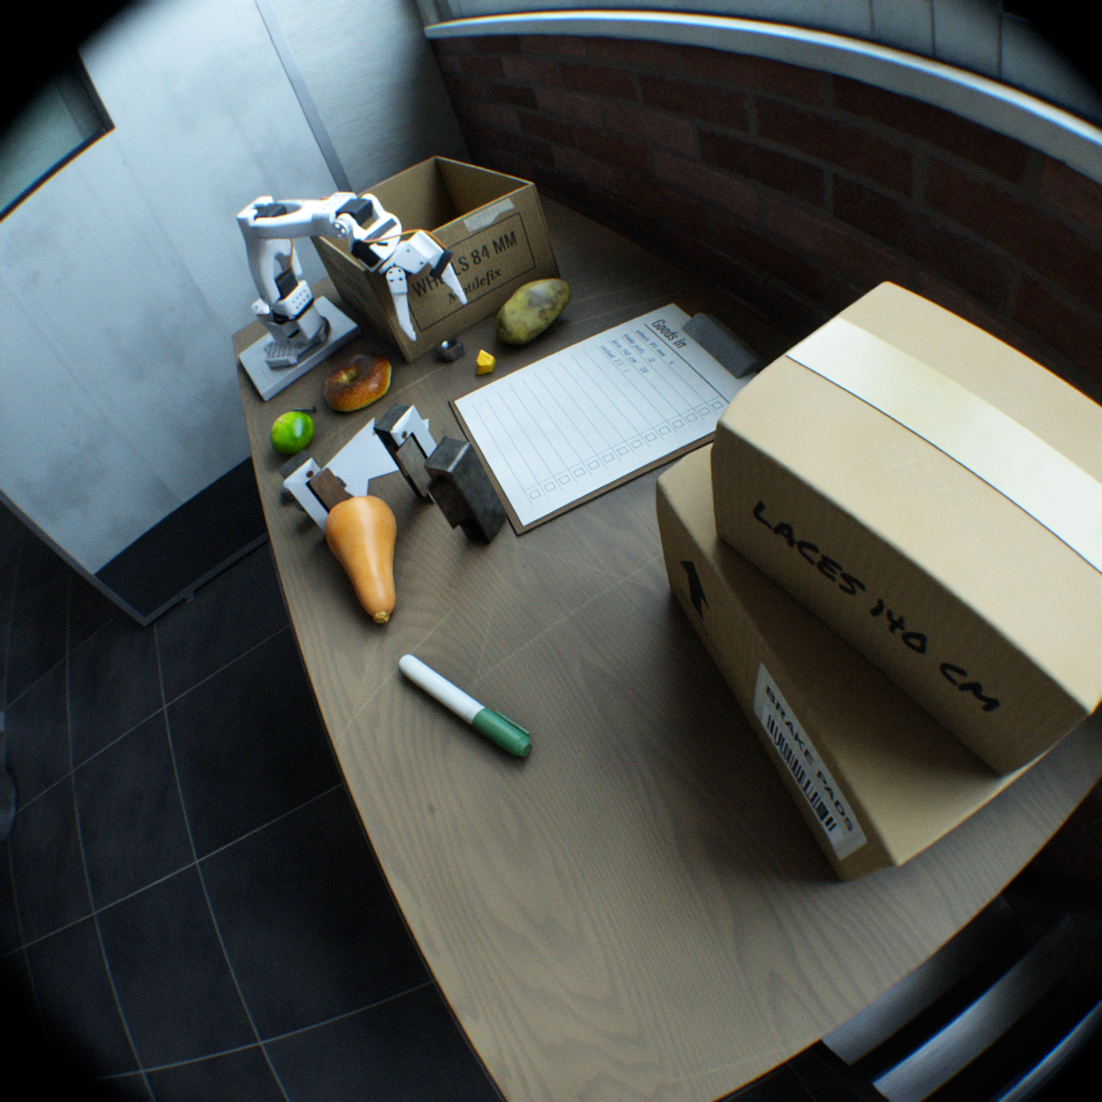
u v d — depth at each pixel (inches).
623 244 32.99
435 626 21.55
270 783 53.95
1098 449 8.98
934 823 9.93
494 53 35.53
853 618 11.37
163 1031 39.75
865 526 9.40
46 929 47.06
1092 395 14.69
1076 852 24.12
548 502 23.25
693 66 21.64
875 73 13.31
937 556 8.77
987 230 15.04
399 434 21.96
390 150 49.41
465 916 15.92
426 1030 39.03
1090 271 12.17
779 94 19.03
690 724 17.84
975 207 14.87
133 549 61.06
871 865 11.02
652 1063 12.58
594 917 15.30
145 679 64.53
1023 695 8.07
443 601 22.05
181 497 60.85
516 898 15.99
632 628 19.95
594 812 17.00
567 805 17.27
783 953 13.61
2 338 37.35
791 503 10.87
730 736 17.36
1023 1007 19.96
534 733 18.70
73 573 80.35
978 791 9.98
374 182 51.11
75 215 35.10
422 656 21.00
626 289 30.23
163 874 49.98
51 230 34.45
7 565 89.42
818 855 14.88
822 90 17.09
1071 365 14.96
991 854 13.37
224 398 56.43
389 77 43.64
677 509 15.25
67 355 43.08
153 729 60.24
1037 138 10.08
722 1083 11.83
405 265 24.58
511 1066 13.12
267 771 54.73
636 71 25.27
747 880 14.99
